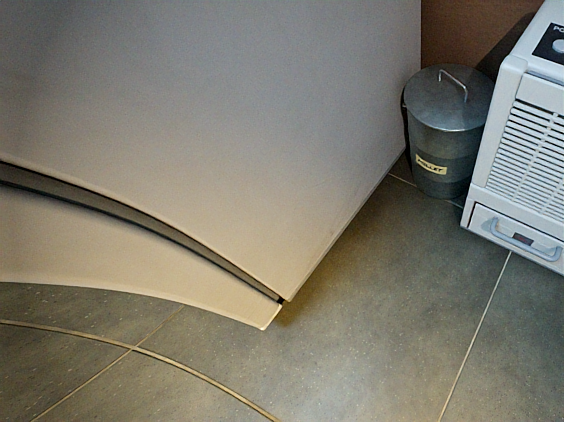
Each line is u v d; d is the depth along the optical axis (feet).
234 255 1.558
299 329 2.323
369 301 2.443
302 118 1.574
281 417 2.071
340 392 2.141
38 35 0.873
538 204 1.978
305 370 2.196
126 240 1.129
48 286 2.467
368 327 2.350
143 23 0.952
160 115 1.036
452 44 2.415
